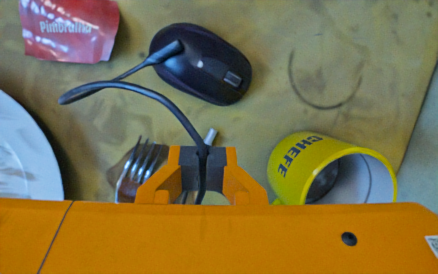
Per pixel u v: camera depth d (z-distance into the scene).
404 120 0.304
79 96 0.207
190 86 0.235
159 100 0.137
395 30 0.284
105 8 0.237
